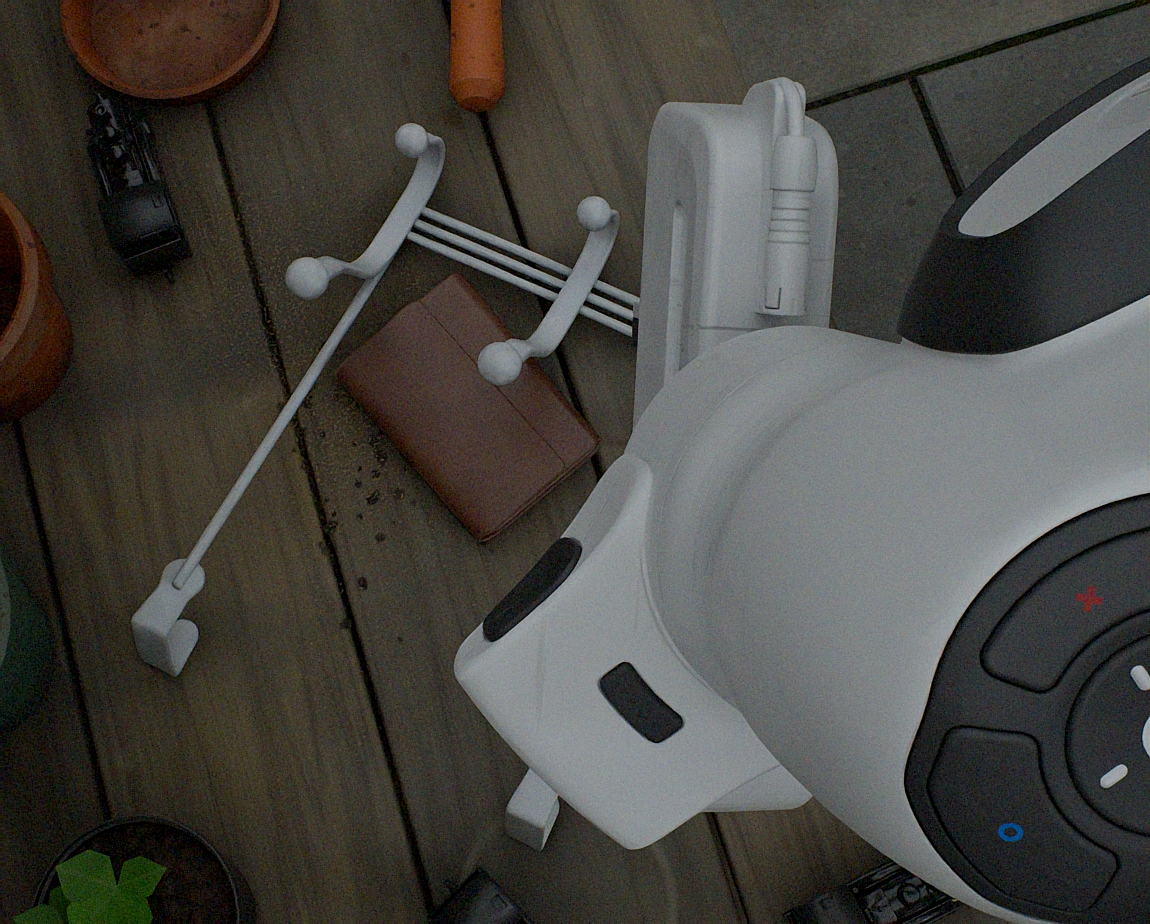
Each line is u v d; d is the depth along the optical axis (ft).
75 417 2.691
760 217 1.357
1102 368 0.834
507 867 2.471
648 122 2.748
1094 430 0.780
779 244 1.310
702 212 1.366
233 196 2.824
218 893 2.268
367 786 2.514
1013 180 1.000
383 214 2.742
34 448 2.683
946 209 5.629
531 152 2.749
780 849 2.449
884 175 5.674
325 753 2.530
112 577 2.622
